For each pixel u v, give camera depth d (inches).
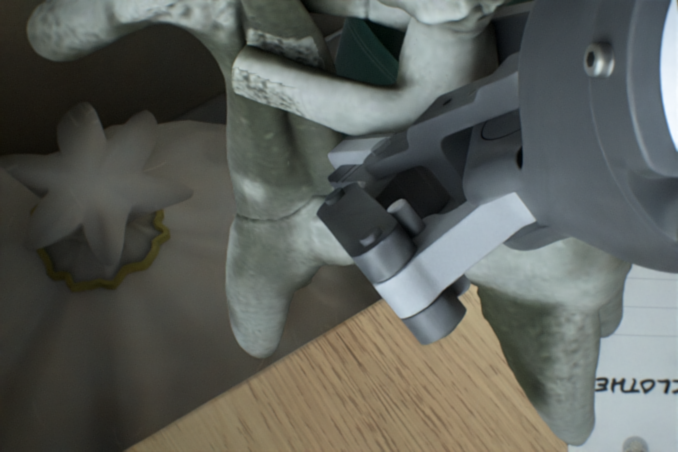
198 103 64.18
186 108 63.97
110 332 45.52
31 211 46.17
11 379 45.96
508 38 18.15
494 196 14.06
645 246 12.91
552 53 12.87
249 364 47.57
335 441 30.27
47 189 44.00
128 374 45.67
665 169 11.93
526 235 14.15
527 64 13.23
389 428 30.37
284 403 30.60
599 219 13.07
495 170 14.02
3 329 45.84
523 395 30.64
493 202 14.24
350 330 31.25
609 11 12.18
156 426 46.50
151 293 45.83
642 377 30.76
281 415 30.50
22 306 45.73
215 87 63.99
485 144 14.60
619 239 13.14
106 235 43.30
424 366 30.91
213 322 46.48
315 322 49.38
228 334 46.73
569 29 12.68
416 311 14.27
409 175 16.38
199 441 30.28
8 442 46.16
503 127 14.66
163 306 45.98
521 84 13.32
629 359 30.93
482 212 14.25
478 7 16.73
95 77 59.04
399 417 30.46
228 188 48.19
